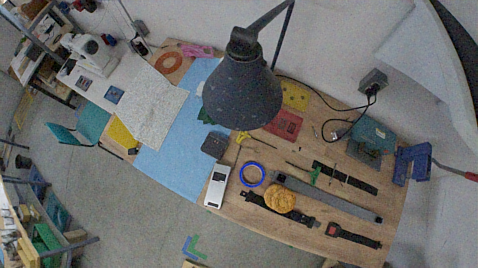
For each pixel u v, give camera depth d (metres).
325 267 1.087
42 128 1.725
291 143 0.674
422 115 0.465
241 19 0.566
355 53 0.461
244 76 0.213
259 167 0.633
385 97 0.539
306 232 0.585
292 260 1.314
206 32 0.714
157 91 0.728
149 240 1.380
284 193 0.527
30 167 1.558
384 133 0.578
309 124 0.693
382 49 0.363
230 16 0.571
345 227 0.580
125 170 1.554
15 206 1.339
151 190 1.503
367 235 0.562
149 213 1.448
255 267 1.310
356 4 0.310
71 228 1.373
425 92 0.379
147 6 0.645
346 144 0.667
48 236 0.891
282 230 0.591
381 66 0.436
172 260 1.332
